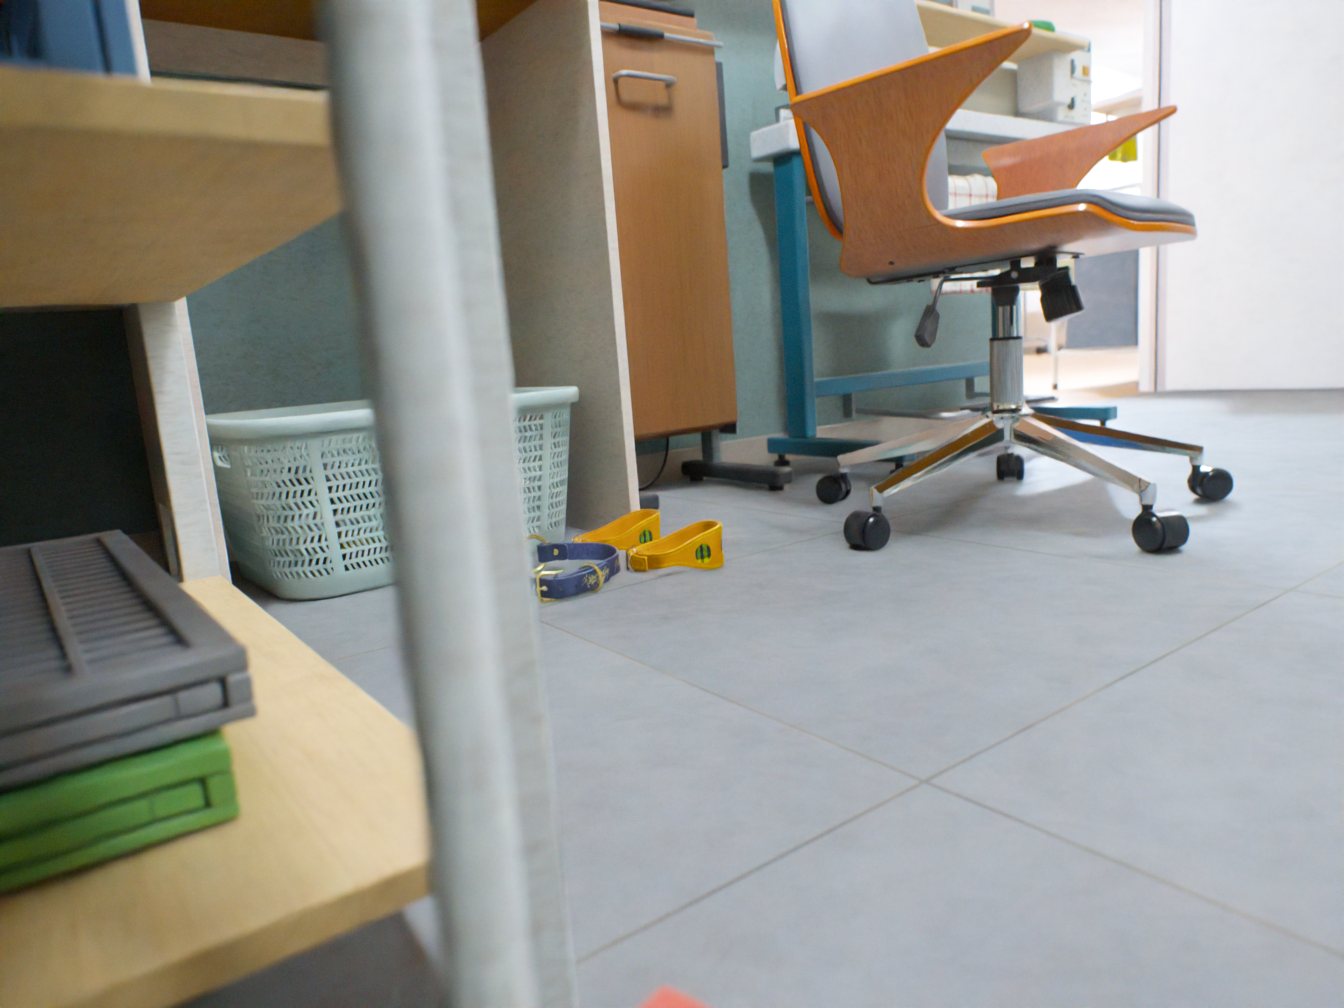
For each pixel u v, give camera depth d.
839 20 1.414
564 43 1.381
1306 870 0.489
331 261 1.594
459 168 0.323
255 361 1.536
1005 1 6.447
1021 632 0.895
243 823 0.420
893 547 1.284
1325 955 0.425
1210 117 3.116
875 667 0.831
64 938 0.342
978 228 1.194
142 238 0.504
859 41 1.456
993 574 1.109
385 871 0.371
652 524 1.354
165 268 0.642
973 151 2.328
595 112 1.344
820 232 2.284
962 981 0.426
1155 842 0.525
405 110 0.192
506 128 1.566
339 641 1.034
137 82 0.294
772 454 2.243
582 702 0.800
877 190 1.224
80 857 0.383
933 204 1.595
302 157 0.343
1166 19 3.217
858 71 1.440
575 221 1.436
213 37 1.439
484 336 0.335
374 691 0.866
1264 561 1.078
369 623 1.098
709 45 1.798
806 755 0.667
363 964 0.470
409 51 0.192
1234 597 0.954
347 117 0.191
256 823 0.419
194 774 0.405
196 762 0.405
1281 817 0.541
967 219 1.207
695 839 0.565
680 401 1.847
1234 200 3.100
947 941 0.454
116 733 0.396
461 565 0.209
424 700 0.212
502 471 0.344
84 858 0.384
